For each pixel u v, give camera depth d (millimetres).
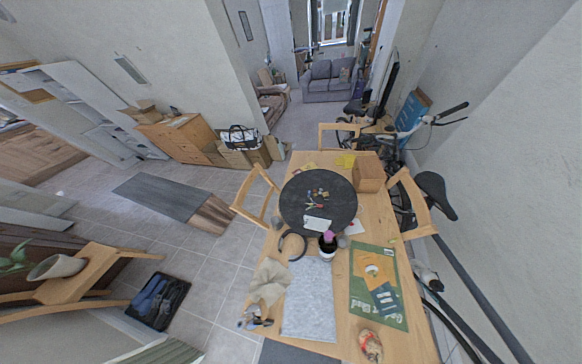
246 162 2013
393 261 559
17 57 1682
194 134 1901
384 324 450
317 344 444
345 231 656
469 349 475
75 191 2398
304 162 1039
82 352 759
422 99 1634
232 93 1597
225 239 1472
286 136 2713
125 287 1287
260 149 1861
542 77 548
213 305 1115
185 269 1324
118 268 1372
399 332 439
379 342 394
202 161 2254
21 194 1777
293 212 712
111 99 1952
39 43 1609
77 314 1021
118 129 2240
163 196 1328
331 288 529
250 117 1821
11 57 1651
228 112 1832
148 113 1786
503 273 596
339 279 547
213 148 2209
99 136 2298
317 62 3402
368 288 513
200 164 2436
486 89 948
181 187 1381
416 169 1616
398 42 1808
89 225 1845
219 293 1163
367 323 460
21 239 1026
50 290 933
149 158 2788
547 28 690
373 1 4547
